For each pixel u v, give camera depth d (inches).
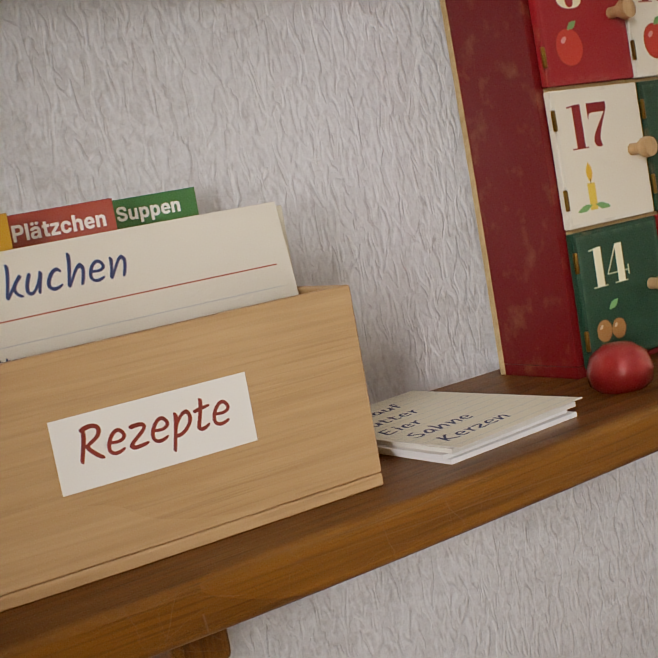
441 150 22.31
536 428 17.09
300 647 20.66
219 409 14.25
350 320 15.27
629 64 20.82
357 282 21.23
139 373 13.68
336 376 15.17
